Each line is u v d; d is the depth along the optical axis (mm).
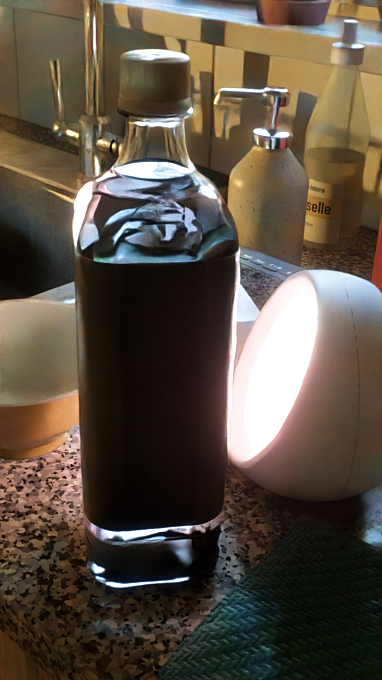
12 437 496
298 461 451
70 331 584
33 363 589
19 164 1094
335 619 405
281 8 910
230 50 986
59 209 1036
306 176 770
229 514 493
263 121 986
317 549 453
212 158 1061
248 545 470
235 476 526
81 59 1171
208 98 1033
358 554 449
